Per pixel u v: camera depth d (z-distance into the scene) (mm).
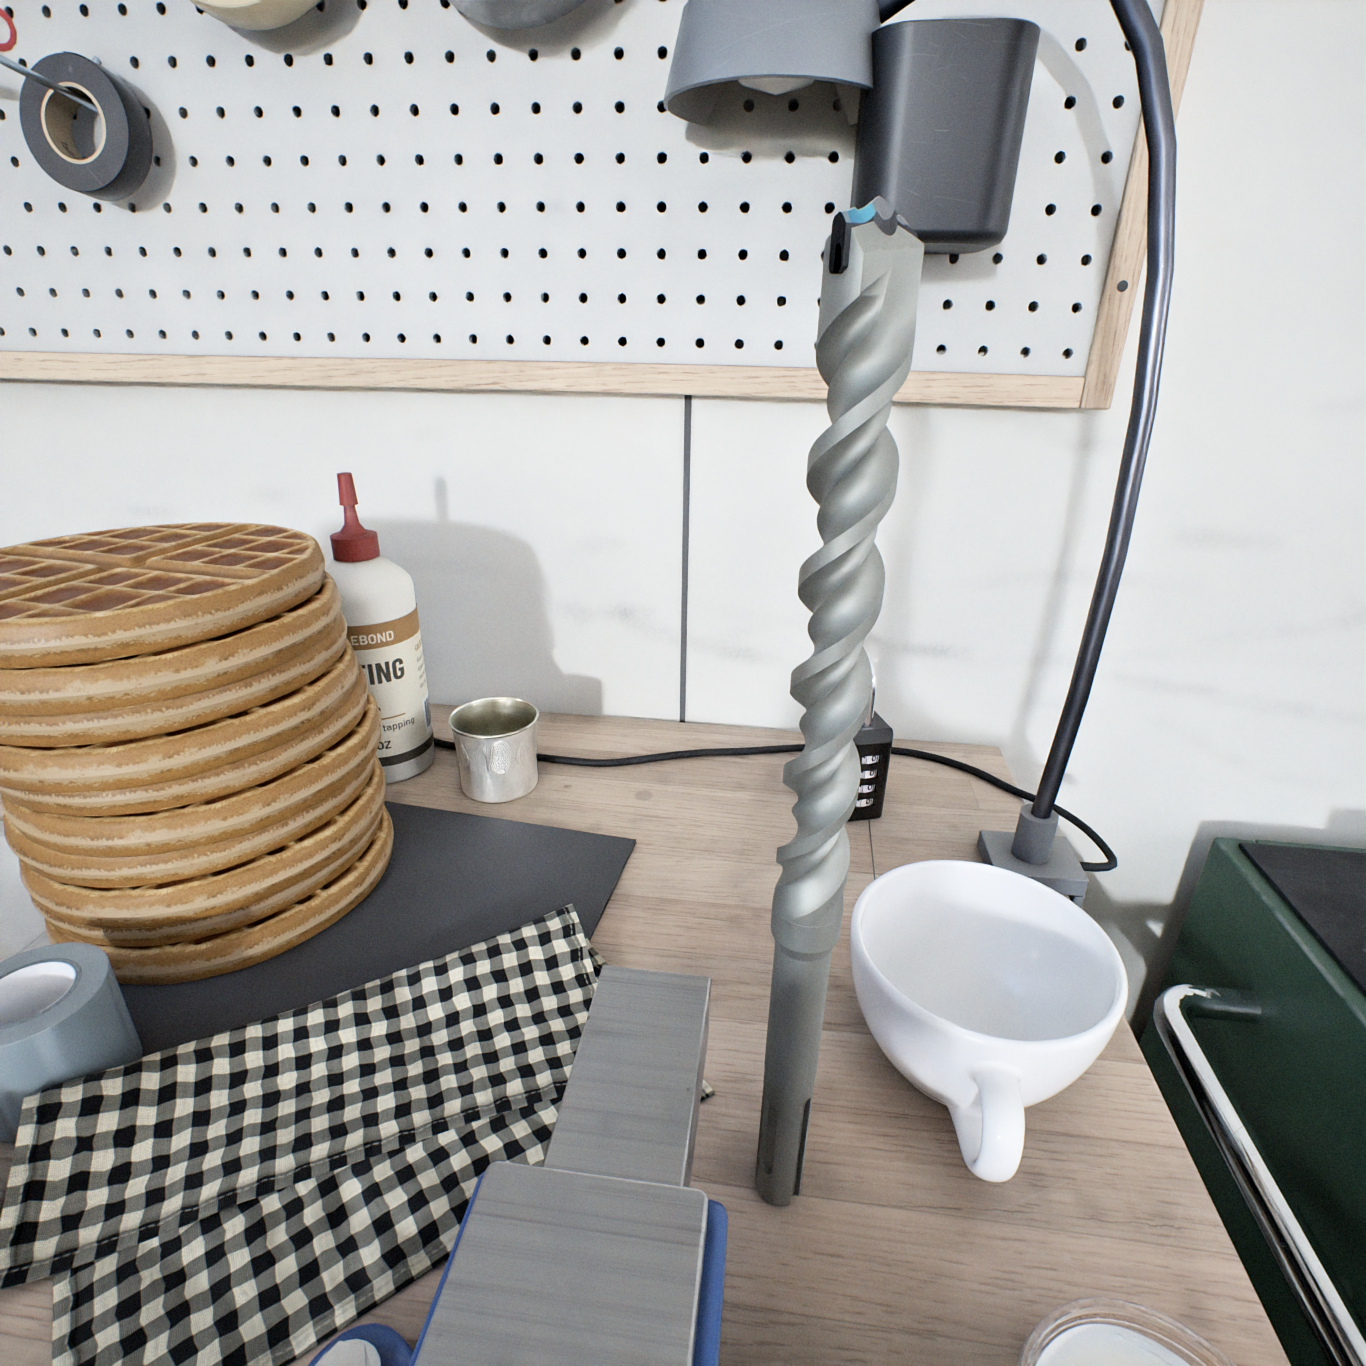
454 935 414
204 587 344
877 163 389
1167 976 646
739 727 638
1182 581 555
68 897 355
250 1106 318
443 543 615
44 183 517
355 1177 295
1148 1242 283
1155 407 368
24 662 303
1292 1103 489
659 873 469
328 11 458
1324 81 434
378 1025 353
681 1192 191
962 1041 286
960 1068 292
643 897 449
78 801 337
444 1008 361
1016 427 528
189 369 553
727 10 365
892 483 183
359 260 512
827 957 244
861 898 351
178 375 555
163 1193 289
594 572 609
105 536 422
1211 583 553
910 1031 299
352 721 414
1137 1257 278
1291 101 440
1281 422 506
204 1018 361
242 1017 362
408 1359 236
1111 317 469
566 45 450
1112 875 661
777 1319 259
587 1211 186
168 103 488
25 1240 270
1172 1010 517
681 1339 163
